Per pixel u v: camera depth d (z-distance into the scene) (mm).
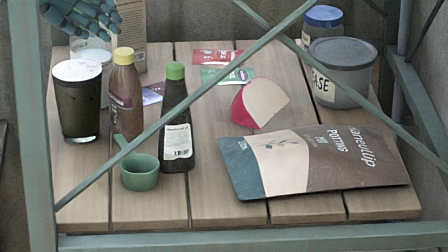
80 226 1750
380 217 1785
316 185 1805
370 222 2574
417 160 2400
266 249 1751
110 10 1888
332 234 1757
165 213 1770
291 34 2400
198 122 2020
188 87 2135
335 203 1796
